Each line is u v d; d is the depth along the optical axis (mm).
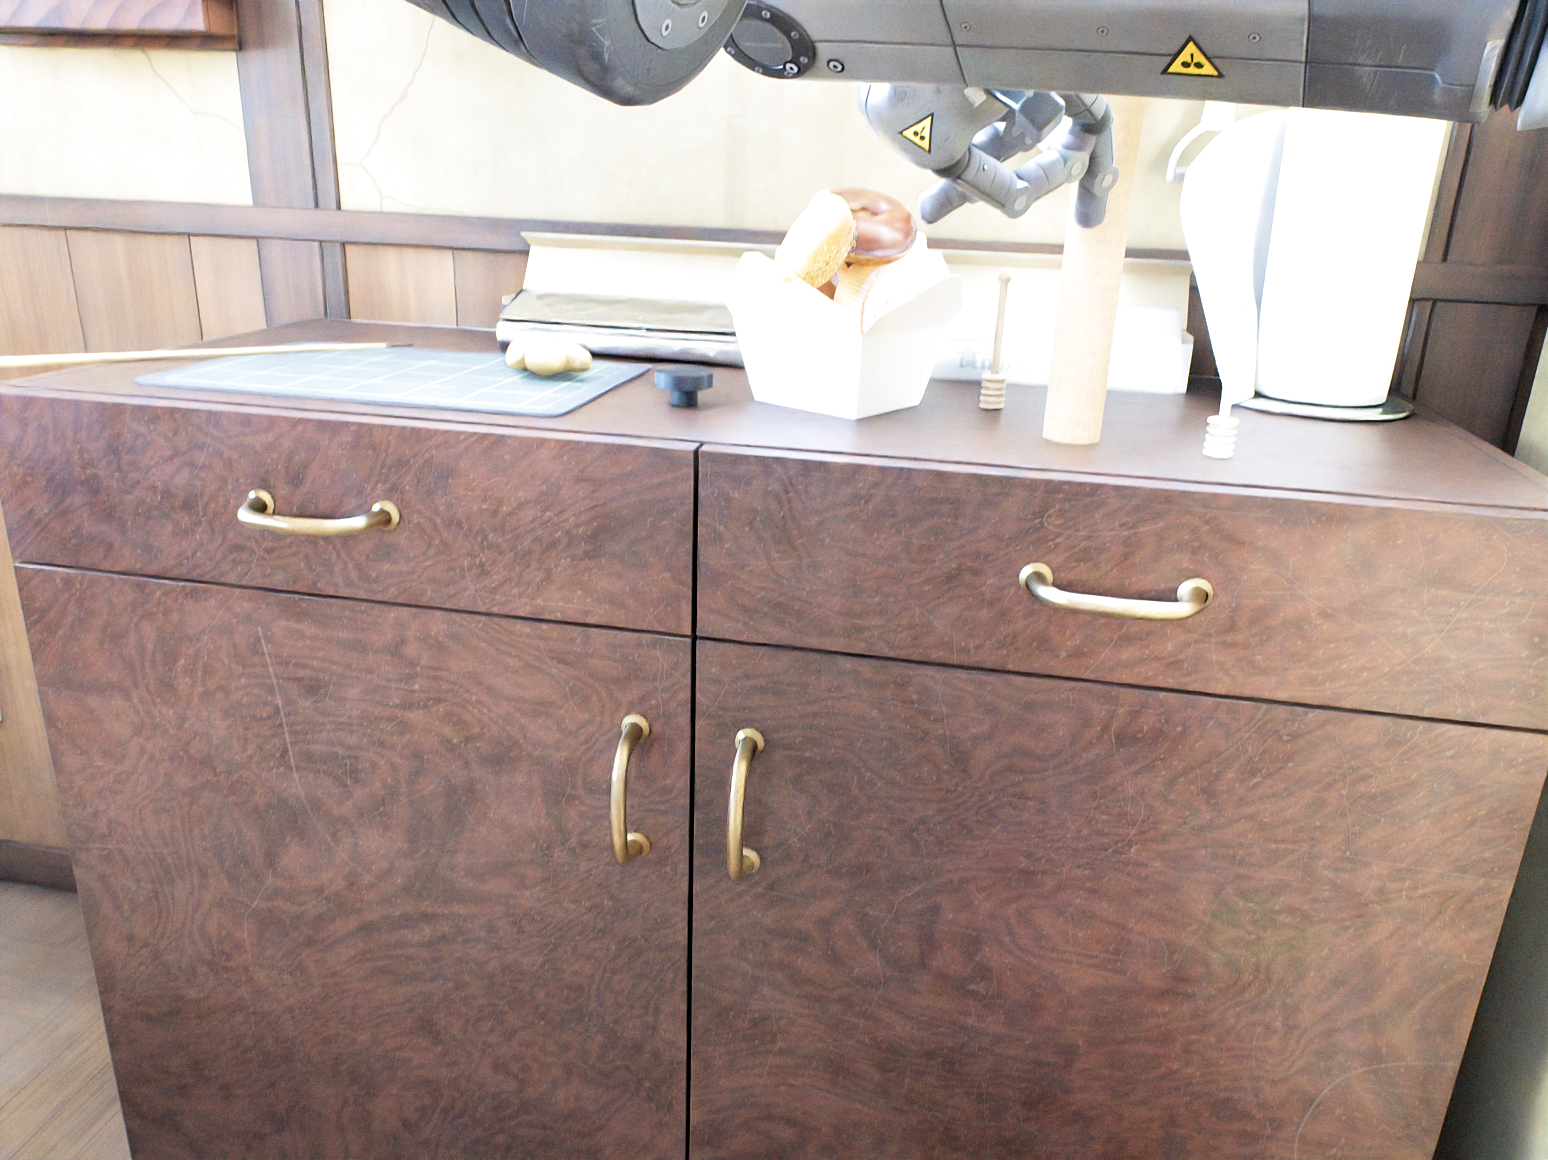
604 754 884
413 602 873
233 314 1335
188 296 1339
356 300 1299
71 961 1540
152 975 1058
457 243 1247
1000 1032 896
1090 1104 901
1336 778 776
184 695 945
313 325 1258
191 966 1044
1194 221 972
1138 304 1092
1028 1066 901
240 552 889
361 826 953
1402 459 827
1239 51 418
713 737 860
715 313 1110
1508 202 1043
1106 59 446
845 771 847
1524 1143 919
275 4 1203
